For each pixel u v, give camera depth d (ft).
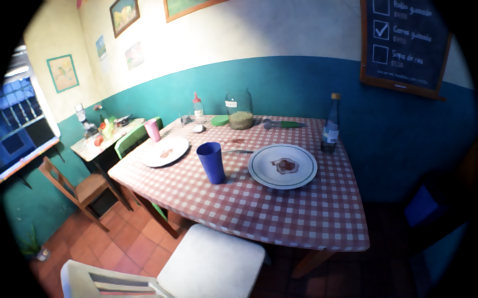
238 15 1.983
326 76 2.120
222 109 3.216
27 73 1.560
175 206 1.272
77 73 3.494
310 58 2.056
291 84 2.438
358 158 2.665
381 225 2.427
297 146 1.753
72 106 3.623
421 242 1.532
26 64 1.446
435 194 1.425
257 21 1.968
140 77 3.445
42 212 2.323
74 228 2.991
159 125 3.246
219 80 2.852
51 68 2.394
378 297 1.175
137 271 2.289
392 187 2.606
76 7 2.292
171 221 3.671
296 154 1.674
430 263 0.883
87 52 3.572
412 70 1.280
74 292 0.310
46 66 2.194
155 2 2.073
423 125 1.601
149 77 3.349
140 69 3.287
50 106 2.715
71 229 2.922
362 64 1.691
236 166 1.689
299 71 2.255
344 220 0.906
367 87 1.891
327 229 0.888
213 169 1.349
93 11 2.394
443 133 1.378
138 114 4.349
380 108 1.954
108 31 2.781
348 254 2.199
